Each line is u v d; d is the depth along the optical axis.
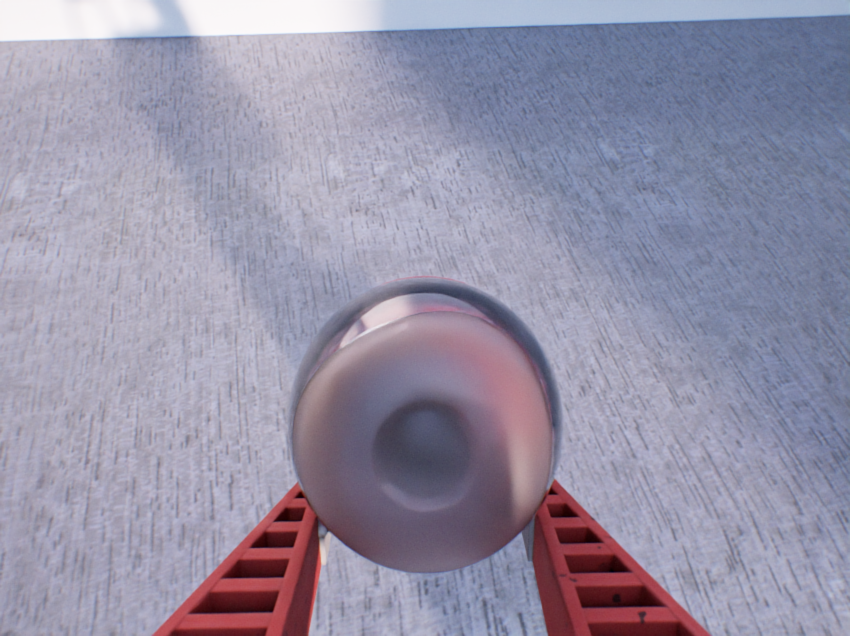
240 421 0.456
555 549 0.107
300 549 0.108
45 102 0.678
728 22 0.891
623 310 0.545
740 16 0.895
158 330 0.502
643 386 0.497
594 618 0.092
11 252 0.543
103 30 0.757
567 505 0.120
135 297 0.521
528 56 0.800
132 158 0.630
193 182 0.614
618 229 0.609
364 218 0.597
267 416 0.460
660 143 0.701
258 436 0.450
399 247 0.576
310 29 0.800
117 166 0.621
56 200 0.586
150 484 0.423
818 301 0.565
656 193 0.646
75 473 0.425
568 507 0.120
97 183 0.604
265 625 0.091
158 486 0.423
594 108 0.736
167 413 0.457
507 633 0.379
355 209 0.604
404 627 0.378
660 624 0.091
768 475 0.455
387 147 0.667
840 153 0.709
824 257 0.601
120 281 0.531
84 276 0.532
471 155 0.667
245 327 0.509
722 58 0.826
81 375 0.472
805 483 0.453
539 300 0.546
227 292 0.530
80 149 0.634
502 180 0.644
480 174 0.648
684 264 0.584
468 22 0.830
